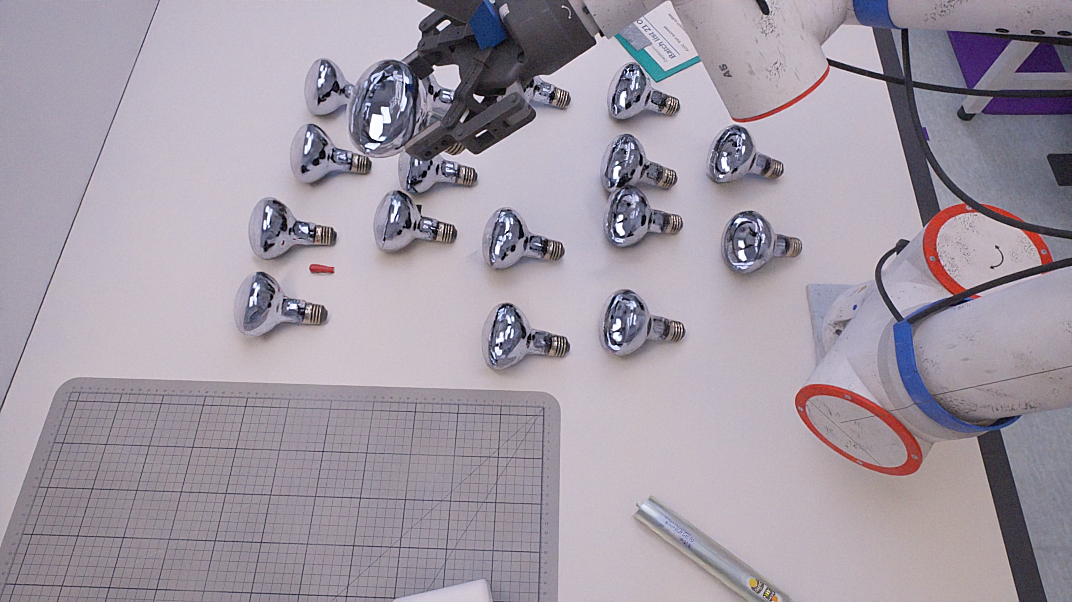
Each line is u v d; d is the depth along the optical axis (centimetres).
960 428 53.5
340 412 80.1
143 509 75.3
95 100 95.8
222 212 92.6
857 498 75.8
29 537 74.0
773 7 47.5
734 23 47.9
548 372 82.4
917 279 64.2
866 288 77.7
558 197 93.6
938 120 203.8
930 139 200.7
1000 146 199.5
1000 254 63.7
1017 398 47.6
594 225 91.6
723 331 84.7
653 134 98.3
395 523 74.5
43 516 75.0
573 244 90.3
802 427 79.3
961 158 197.6
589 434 79.0
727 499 75.8
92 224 91.8
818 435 67.4
